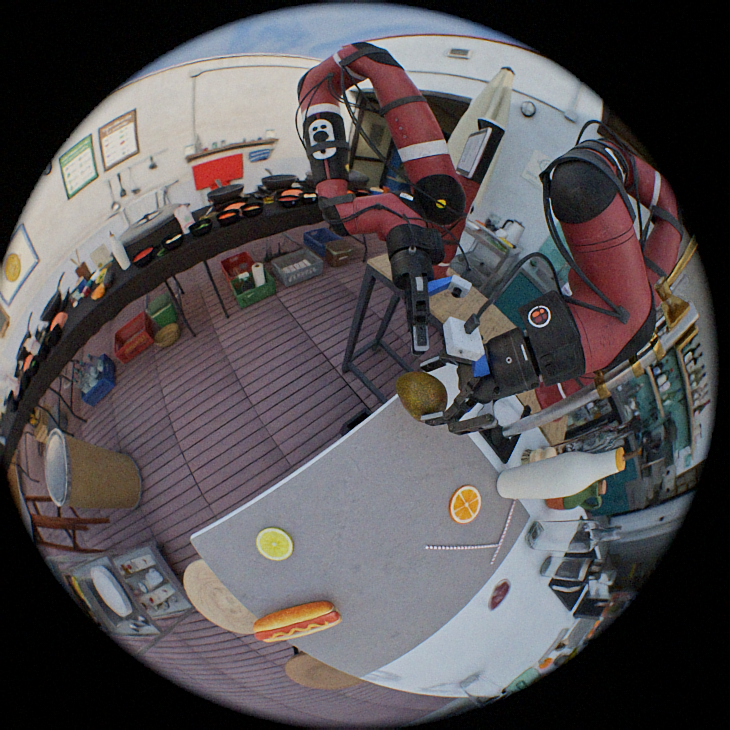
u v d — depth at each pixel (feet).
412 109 0.538
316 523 0.851
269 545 0.731
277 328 4.987
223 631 1.163
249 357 4.483
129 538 1.638
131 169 1.876
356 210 1.102
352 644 0.432
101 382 2.785
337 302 5.725
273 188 3.888
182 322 4.605
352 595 0.651
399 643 0.437
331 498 0.930
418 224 1.015
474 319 0.540
